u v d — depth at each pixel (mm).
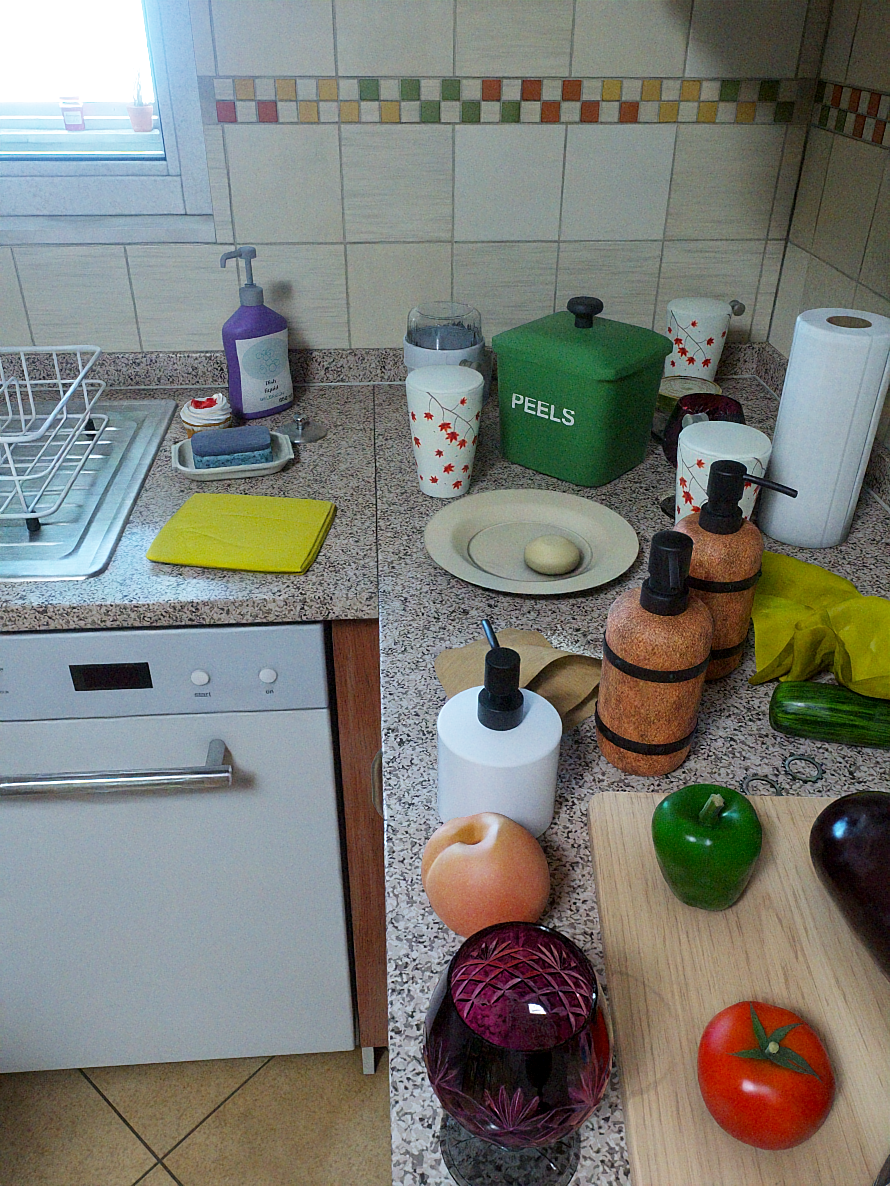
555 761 648
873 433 970
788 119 1296
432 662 849
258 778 1089
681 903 606
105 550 1003
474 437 1088
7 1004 1269
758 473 917
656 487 1148
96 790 1001
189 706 1019
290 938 1240
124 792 1085
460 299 1393
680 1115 492
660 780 725
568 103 1265
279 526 1034
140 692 1004
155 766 1068
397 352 1414
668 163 1314
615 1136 500
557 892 635
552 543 960
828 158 1250
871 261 1150
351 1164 1354
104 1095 1437
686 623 659
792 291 1370
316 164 1282
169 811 1106
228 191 1292
